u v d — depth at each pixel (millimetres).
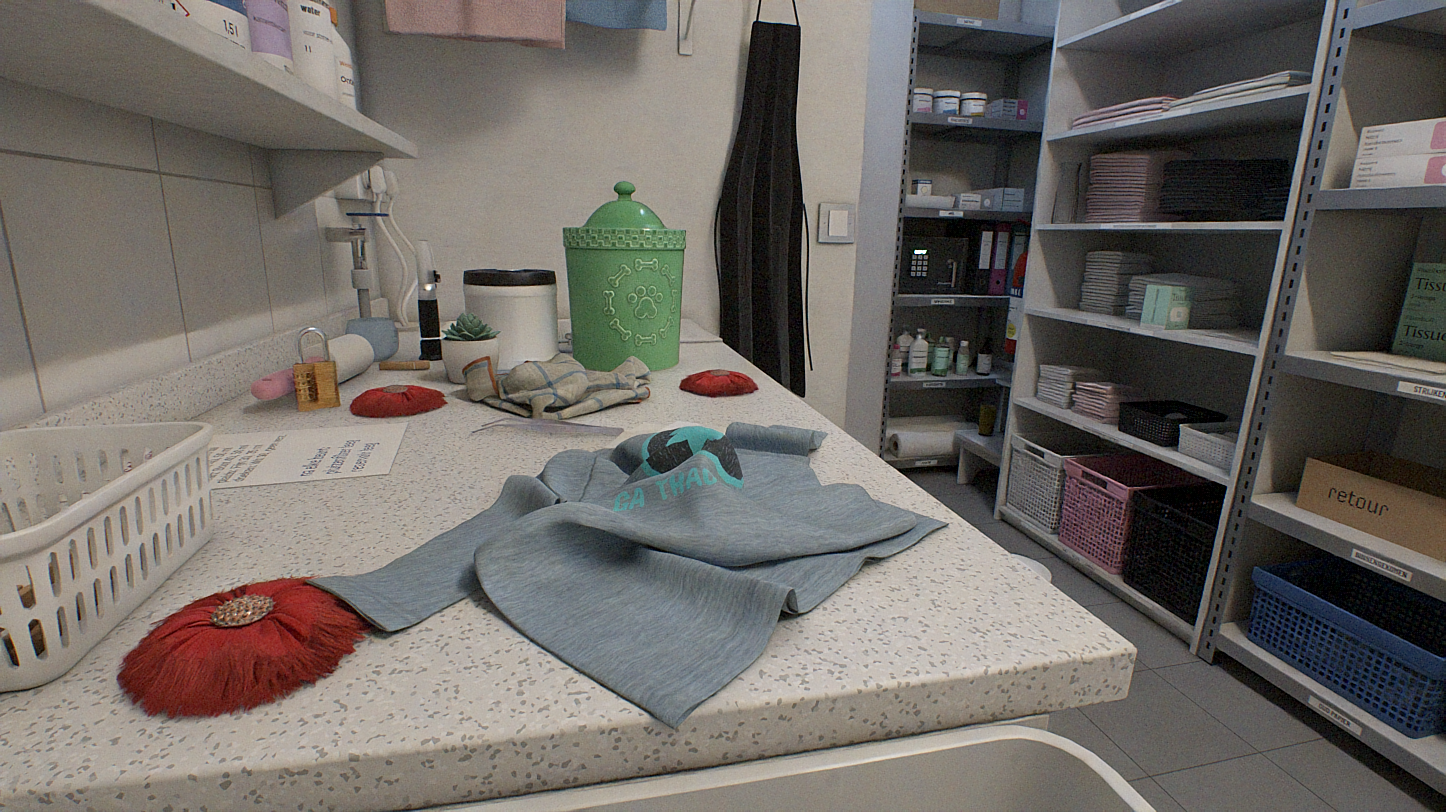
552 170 1335
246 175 783
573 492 454
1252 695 1588
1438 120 1238
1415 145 1277
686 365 954
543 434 613
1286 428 1622
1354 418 1668
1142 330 1894
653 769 263
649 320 883
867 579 365
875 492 491
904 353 3057
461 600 334
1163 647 1782
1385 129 1327
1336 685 1441
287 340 854
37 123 467
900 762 273
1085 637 313
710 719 263
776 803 263
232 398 712
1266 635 1597
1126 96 2282
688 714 257
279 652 268
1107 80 2251
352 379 819
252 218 796
